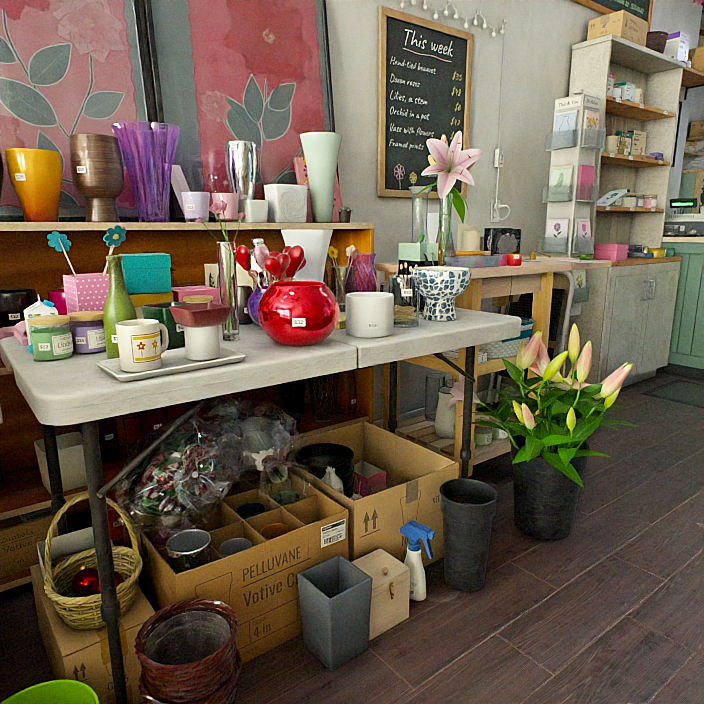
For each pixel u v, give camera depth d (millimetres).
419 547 1476
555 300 2730
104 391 880
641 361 3426
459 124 2600
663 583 1566
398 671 1256
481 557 1502
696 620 1415
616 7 3188
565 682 1225
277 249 2116
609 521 1891
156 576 1246
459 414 1985
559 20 2920
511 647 1327
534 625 1399
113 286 1043
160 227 1553
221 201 1188
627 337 3252
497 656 1299
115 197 1515
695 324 3561
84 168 1432
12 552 1510
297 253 1350
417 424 2353
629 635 1365
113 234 1140
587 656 1298
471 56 2556
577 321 3208
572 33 3005
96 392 873
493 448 2109
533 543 1761
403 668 1265
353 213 2329
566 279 2720
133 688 1158
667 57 3194
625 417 2916
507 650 1317
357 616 1271
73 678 1075
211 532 1326
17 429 1683
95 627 1118
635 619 1421
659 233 3575
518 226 3018
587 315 3154
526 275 2054
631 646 1329
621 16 2886
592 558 1681
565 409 1612
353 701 1177
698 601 1487
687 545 1747
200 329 1019
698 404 3111
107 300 1046
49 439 1341
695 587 1545
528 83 2859
